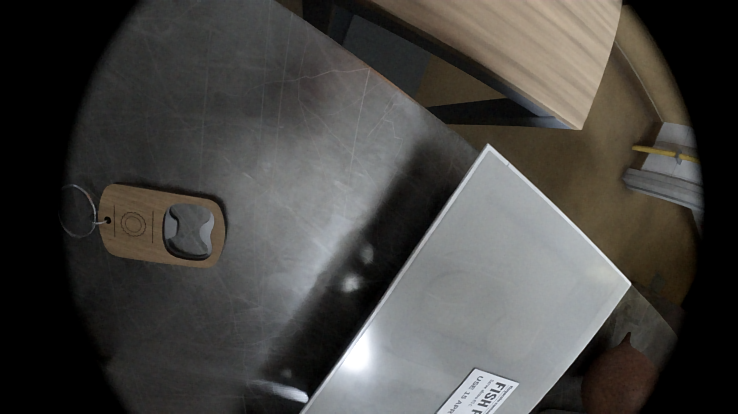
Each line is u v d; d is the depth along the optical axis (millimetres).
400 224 176
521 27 295
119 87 117
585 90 339
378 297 188
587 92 341
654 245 1929
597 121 1443
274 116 140
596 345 277
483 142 1312
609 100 1424
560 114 341
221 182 143
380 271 182
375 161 160
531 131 1358
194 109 130
